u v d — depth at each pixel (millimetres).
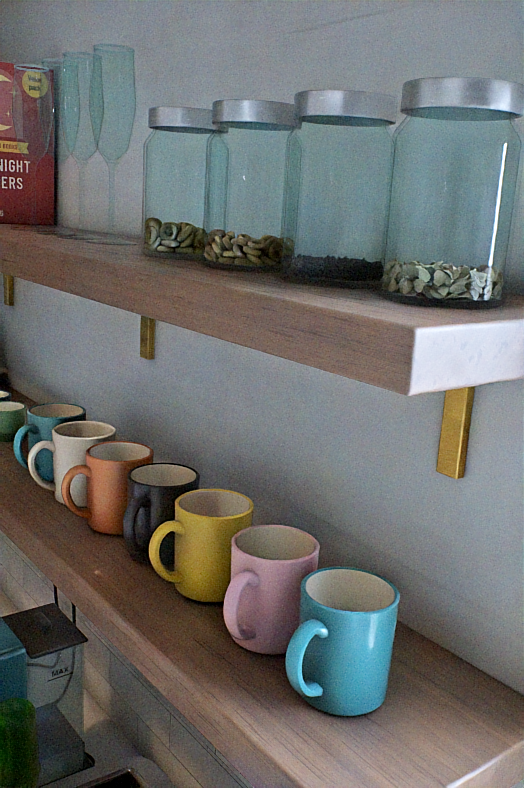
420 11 698
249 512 797
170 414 1118
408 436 760
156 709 1227
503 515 681
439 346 448
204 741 1118
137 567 871
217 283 592
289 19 836
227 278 633
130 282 684
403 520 777
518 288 647
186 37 992
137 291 676
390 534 793
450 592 738
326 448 858
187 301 614
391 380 450
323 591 684
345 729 622
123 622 764
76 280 771
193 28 978
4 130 1261
